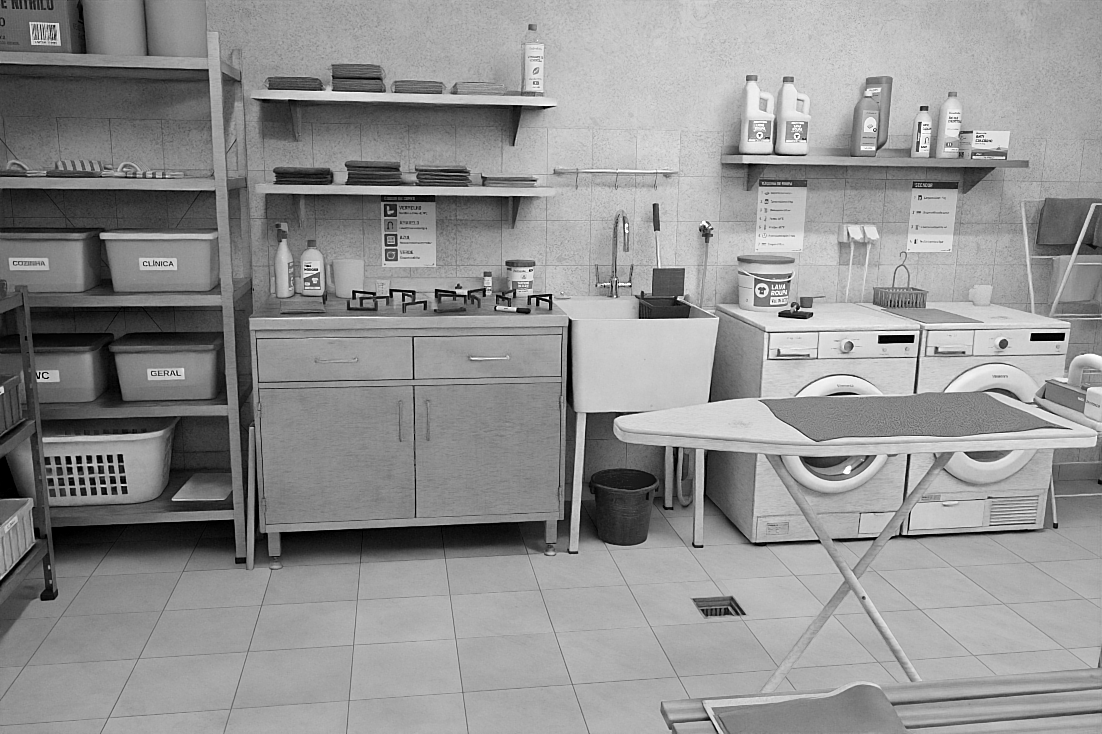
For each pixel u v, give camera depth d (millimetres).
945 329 3558
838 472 3635
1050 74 4051
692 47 3789
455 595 3194
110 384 3568
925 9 3906
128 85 3494
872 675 2733
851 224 4038
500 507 3424
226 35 3511
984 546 3680
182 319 3697
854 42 3888
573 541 3535
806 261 4052
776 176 3954
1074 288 4042
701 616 3073
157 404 3292
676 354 3417
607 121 3796
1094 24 4035
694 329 3403
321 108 3616
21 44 3067
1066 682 1887
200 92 3537
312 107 3610
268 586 3239
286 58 3560
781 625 3022
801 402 2129
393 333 3233
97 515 3307
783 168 3951
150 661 2746
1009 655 2858
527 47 3493
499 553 3541
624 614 3079
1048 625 3050
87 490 3377
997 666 2794
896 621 3061
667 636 2940
